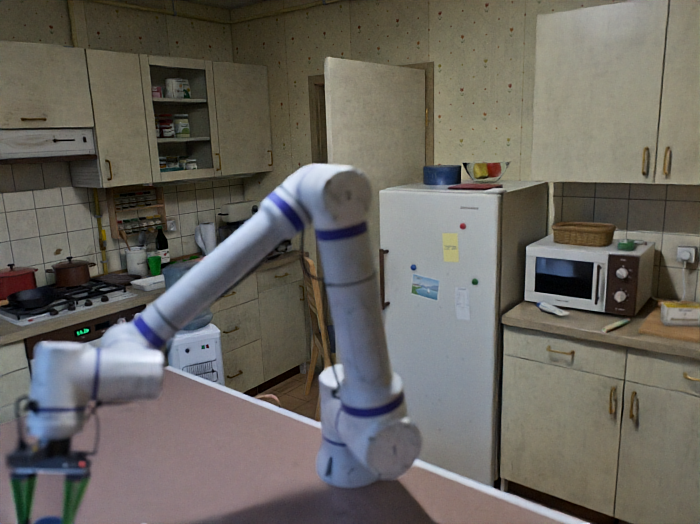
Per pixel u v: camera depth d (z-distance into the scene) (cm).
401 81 289.5
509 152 291.1
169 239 371.7
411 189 264.2
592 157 236.1
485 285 243.7
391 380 133.8
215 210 399.3
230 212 377.6
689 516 215.7
